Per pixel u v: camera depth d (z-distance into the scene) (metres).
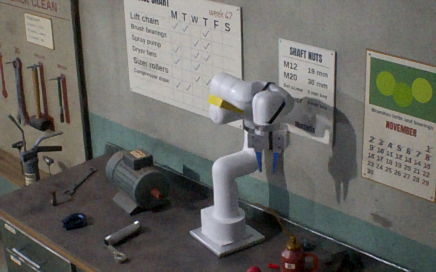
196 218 2.834
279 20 2.476
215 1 2.655
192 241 2.690
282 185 2.691
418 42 2.130
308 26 2.399
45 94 3.556
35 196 3.029
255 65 2.612
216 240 2.648
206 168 2.955
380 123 2.302
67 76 3.378
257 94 2.294
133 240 2.708
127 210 2.877
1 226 3.037
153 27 2.916
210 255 2.604
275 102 2.274
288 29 2.460
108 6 3.089
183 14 2.776
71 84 3.374
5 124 3.933
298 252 2.442
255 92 2.352
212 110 2.496
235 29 2.615
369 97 2.303
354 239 2.524
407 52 2.167
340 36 2.322
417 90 2.172
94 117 3.394
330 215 2.570
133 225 2.736
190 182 3.017
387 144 2.306
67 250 2.659
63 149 3.586
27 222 2.843
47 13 3.347
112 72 3.201
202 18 2.713
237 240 2.644
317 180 2.566
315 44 2.401
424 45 2.119
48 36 3.387
